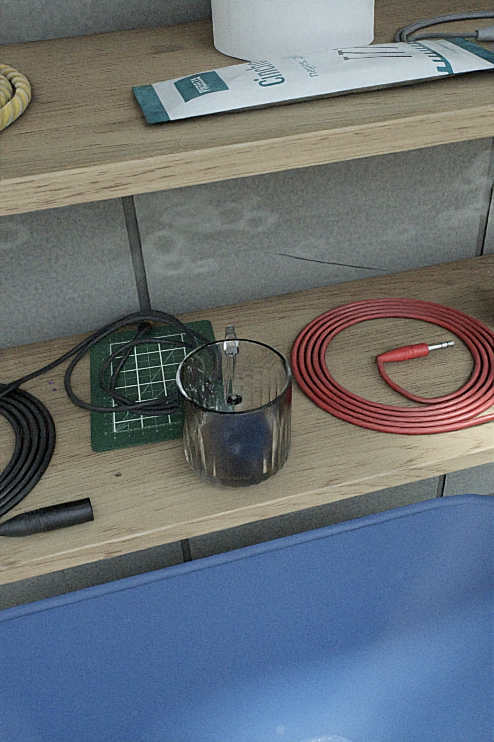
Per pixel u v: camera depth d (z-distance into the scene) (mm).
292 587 941
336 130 419
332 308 813
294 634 954
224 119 442
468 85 467
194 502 599
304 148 420
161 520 586
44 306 770
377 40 562
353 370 724
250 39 525
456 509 967
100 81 517
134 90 483
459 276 851
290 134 417
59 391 723
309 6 506
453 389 693
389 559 964
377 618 976
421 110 436
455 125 437
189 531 590
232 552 923
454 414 658
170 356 754
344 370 725
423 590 973
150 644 913
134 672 916
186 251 777
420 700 947
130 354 760
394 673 972
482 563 956
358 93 467
